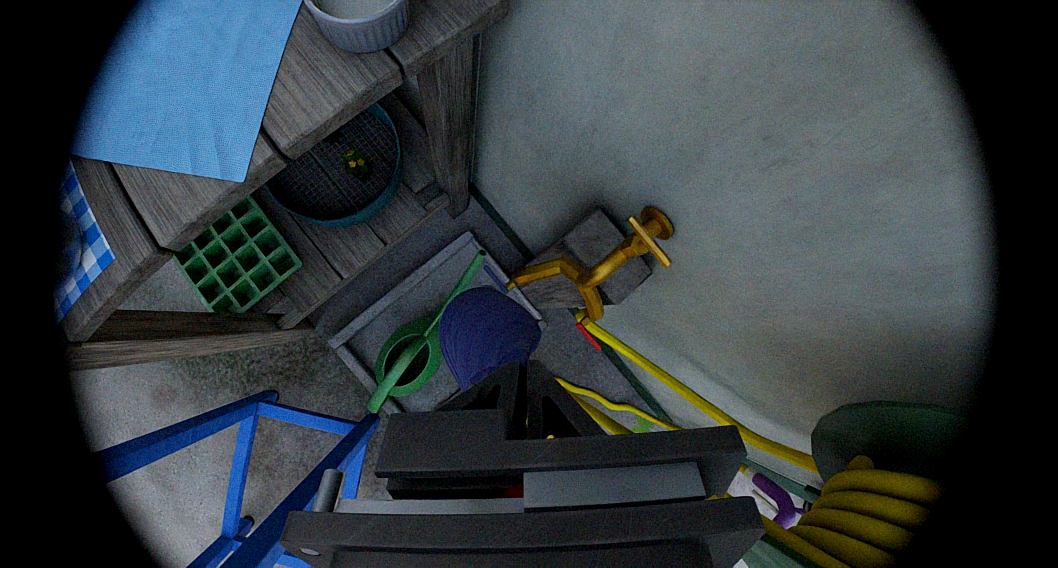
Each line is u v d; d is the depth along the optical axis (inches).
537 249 41.64
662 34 11.92
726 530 3.01
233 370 42.20
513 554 3.18
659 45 12.32
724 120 12.32
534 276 21.87
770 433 25.28
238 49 13.12
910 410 9.12
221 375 41.93
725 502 3.18
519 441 3.82
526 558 3.14
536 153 25.62
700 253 18.47
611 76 15.17
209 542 39.50
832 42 8.15
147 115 12.39
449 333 14.14
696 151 14.29
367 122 37.55
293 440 42.40
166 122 12.49
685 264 20.20
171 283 42.06
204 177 12.57
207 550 32.33
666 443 3.66
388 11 12.26
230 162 12.71
